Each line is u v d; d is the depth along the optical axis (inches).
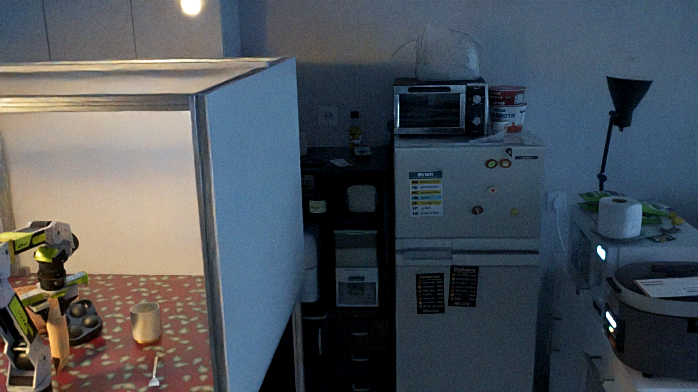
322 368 113.06
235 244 60.33
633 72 115.26
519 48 115.30
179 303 88.50
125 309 87.14
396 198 101.66
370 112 119.50
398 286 105.19
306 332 111.54
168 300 89.49
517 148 98.71
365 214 108.84
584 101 116.95
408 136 107.42
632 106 97.99
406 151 99.70
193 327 81.79
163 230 96.25
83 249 98.20
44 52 106.90
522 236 102.08
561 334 102.30
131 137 93.16
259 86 68.98
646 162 119.04
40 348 63.89
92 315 79.70
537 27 114.27
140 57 106.26
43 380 64.68
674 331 68.52
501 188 100.33
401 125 109.95
